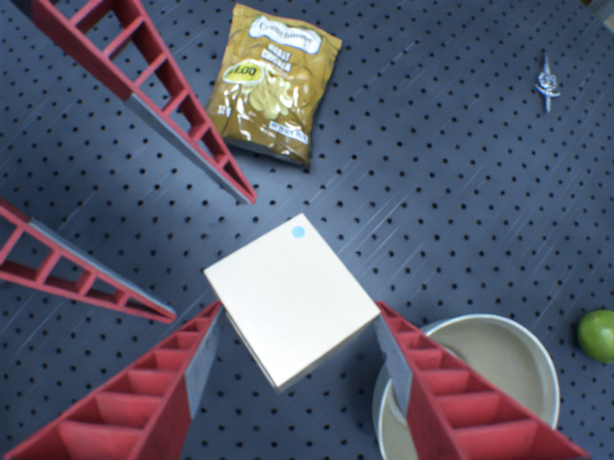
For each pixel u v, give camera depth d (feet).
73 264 1.178
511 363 1.033
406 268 1.270
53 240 0.379
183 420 0.372
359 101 1.333
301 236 0.601
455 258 1.266
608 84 1.448
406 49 1.384
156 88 1.293
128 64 1.302
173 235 1.216
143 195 1.230
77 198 1.213
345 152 1.299
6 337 1.120
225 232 1.229
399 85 1.355
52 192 1.210
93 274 0.414
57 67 1.284
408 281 1.243
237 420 1.138
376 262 1.246
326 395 1.174
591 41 1.482
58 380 1.114
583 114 1.406
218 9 1.366
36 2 0.321
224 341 1.175
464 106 1.374
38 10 0.337
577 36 1.478
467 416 0.339
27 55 1.285
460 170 1.318
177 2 1.373
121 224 1.210
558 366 1.230
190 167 1.255
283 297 0.553
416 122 1.336
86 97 1.272
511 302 1.255
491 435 0.284
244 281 0.561
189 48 1.326
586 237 1.335
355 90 1.339
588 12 1.515
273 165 1.275
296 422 1.149
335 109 1.322
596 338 1.098
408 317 1.225
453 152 1.327
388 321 0.524
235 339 1.187
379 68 1.361
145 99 0.416
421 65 1.384
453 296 1.245
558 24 1.479
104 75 0.410
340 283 0.569
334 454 1.140
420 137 1.327
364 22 1.392
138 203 1.234
